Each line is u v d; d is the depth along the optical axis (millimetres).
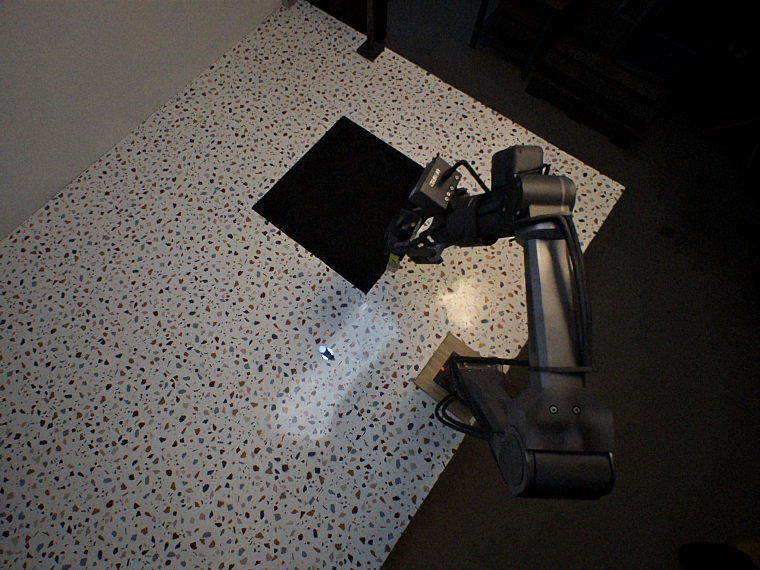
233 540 674
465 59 2150
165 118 970
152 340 788
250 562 663
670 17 1997
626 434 1518
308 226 872
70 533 677
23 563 663
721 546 1326
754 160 1935
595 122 1942
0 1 629
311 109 980
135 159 931
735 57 1962
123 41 817
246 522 683
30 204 864
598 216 882
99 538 675
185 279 831
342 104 986
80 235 865
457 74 2114
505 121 969
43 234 865
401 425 736
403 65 1028
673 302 1694
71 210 885
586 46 2019
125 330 795
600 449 322
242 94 996
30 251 852
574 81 1872
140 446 723
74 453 719
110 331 794
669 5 1962
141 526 681
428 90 1001
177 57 938
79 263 843
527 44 2010
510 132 958
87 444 724
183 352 780
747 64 1971
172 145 944
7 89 706
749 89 2083
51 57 731
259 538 675
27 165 811
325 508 690
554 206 374
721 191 1876
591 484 321
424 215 630
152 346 784
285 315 805
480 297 819
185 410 744
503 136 954
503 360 459
